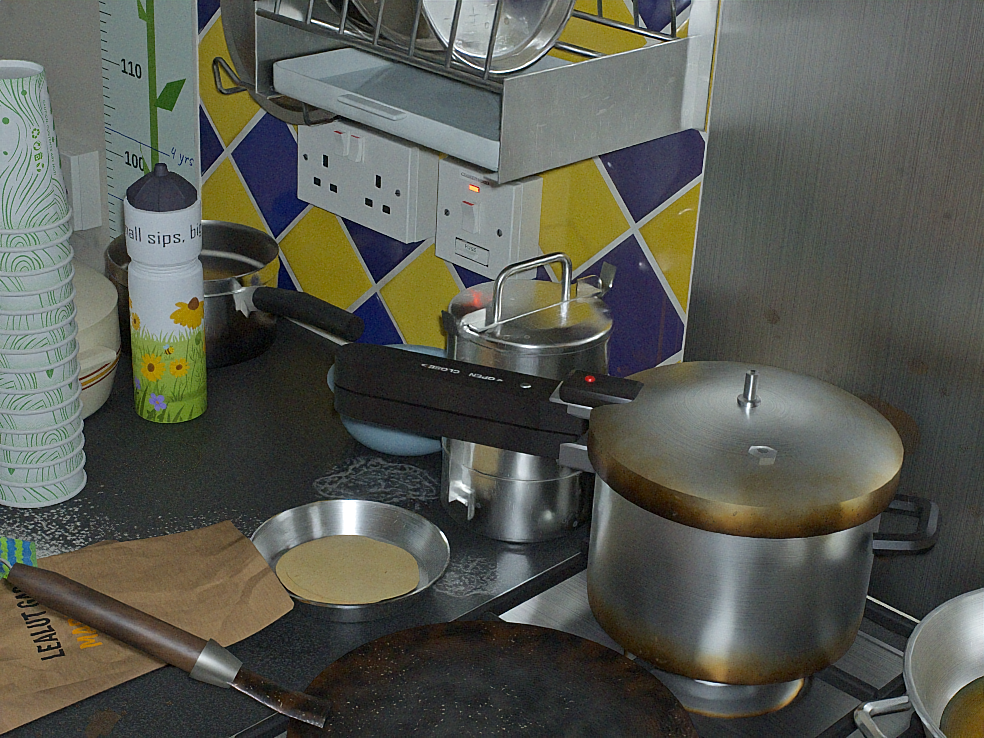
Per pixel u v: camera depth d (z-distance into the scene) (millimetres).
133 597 1172
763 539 986
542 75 1076
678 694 1094
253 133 1591
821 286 1175
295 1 1231
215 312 1492
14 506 1278
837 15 1106
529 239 1352
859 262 1147
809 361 1200
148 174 1349
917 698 910
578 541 1280
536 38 1217
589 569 1092
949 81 1062
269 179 1593
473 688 1015
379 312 1531
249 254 1612
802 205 1168
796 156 1160
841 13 1104
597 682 1026
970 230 1081
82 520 1268
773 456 990
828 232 1158
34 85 1164
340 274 1557
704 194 1226
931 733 901
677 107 1196
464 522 1277
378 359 1122
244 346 1525
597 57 1193
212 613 1153
